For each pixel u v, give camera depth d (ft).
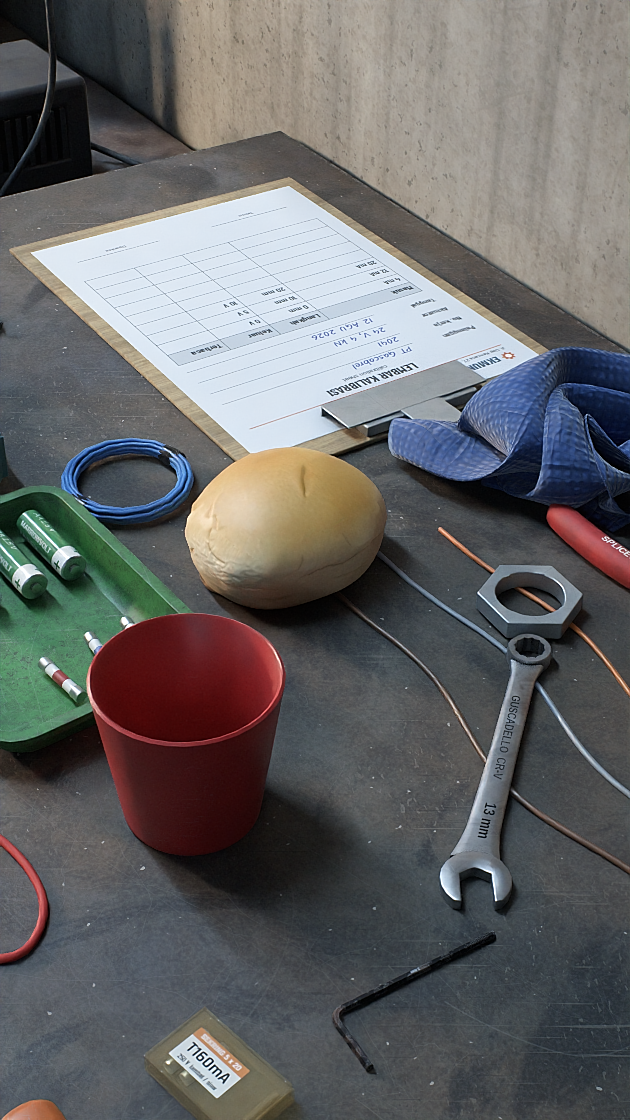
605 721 2.364
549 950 2.023
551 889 2.104
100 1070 1.871
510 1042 1.912
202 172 3.907
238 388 3.077
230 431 2.954
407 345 3.221
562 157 3.263
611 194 3.174
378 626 2.515
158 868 2.120
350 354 3.188
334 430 2.963
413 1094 1.853
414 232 3.662
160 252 3.533
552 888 2.105
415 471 2.882
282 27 4.014
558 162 3.279
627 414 2.840
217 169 3.922
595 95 3.118
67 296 3.365
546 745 2.321
